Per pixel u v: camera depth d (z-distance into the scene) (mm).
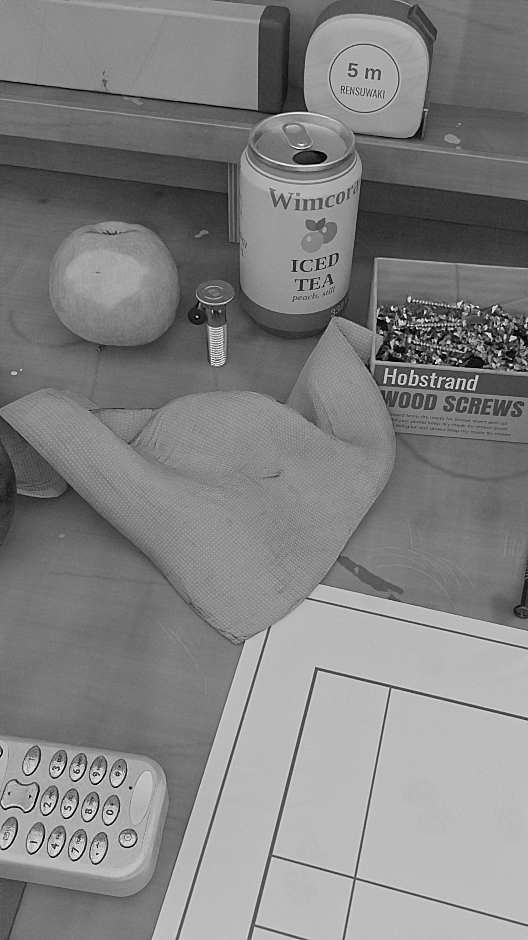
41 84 574
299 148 481
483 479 481
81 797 340
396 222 634
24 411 440
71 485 433
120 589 432
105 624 420
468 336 516
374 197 630
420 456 491
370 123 535
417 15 496
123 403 514
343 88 522
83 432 428
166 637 416
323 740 384
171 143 547
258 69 538
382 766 377
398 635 417
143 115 537
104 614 423
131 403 514
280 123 500
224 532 421
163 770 375
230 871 348
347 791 370
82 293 493
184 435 443
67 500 467
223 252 608
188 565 425
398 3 507
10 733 385
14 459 472
